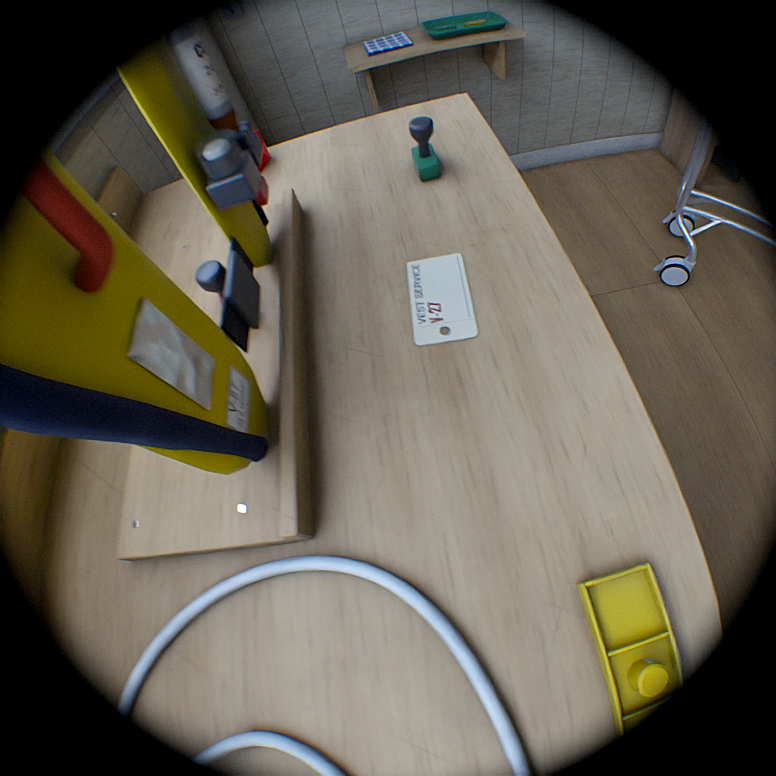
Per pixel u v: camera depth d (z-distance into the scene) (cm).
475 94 140.1
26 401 11.0
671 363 116.0
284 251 39.7
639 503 25.0
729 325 117.0
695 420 106.3
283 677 24.5
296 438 29.6
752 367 108.7
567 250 145.5
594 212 152.1
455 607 24.6
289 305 35.9
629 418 27.8
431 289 37.3
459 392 31.8
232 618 27.0
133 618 28.3
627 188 155.2
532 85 137.8
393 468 30.0
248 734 22.0
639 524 24.4
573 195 159.0
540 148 164.4
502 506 27.0
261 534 27.9
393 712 22.3
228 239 33.1
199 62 24.3
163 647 26.2
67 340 14.1
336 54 121.2
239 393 28.0
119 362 16.9
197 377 23.0
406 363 34.2
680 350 117.2
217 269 33.0
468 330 34.2
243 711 23.8
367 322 37.3
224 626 26.9
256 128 139.4
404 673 23.3
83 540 32.6
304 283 41.6
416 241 41.1
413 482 29.1
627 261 137.4
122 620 28.4
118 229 18.5
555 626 22.8
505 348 32.8
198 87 25.8
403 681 23.1
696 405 108.2
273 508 28.6
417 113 54.2
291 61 121.0
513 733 19.7
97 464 36.4
